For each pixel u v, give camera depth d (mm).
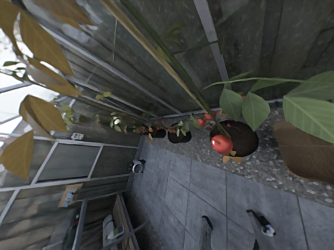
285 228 430
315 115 74
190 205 816
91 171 1331
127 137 1966
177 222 846
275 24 338
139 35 97
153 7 351
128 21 87
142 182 1526
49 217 1095
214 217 657
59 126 83
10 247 874
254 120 107
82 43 580
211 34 297
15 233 921
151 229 1039
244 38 386
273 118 612
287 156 505
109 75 887
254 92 702
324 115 70
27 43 63
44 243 1040
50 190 1144
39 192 1077
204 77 694
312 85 81
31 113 55
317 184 410
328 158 408
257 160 600
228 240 562
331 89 75
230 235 564
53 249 1092
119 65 720
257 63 477
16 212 930
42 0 51
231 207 610
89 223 1390
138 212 1323
